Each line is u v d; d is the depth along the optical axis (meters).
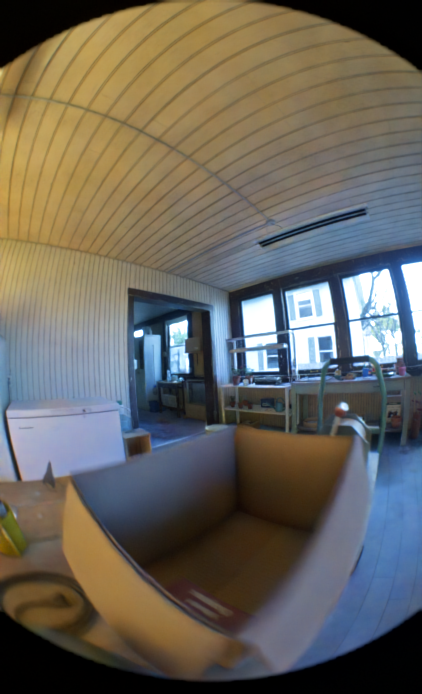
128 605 0.052
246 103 0.673
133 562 0.079
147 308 5.221
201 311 3.842
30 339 1.723
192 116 0.779
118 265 2.597
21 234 1.511
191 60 0.360
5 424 1.079
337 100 0.493
